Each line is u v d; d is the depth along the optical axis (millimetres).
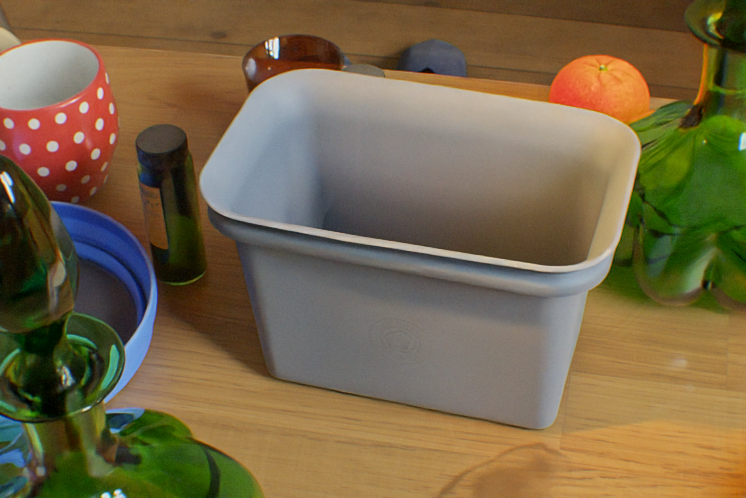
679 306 821
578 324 770
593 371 783
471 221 778
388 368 743
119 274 843
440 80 1006
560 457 736
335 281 710
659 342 798
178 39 1897
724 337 800
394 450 743
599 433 747
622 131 721
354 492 722
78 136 861
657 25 1895
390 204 788
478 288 680
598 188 738
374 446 746
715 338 799
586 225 757
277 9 1948
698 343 797
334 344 744
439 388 743
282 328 747
